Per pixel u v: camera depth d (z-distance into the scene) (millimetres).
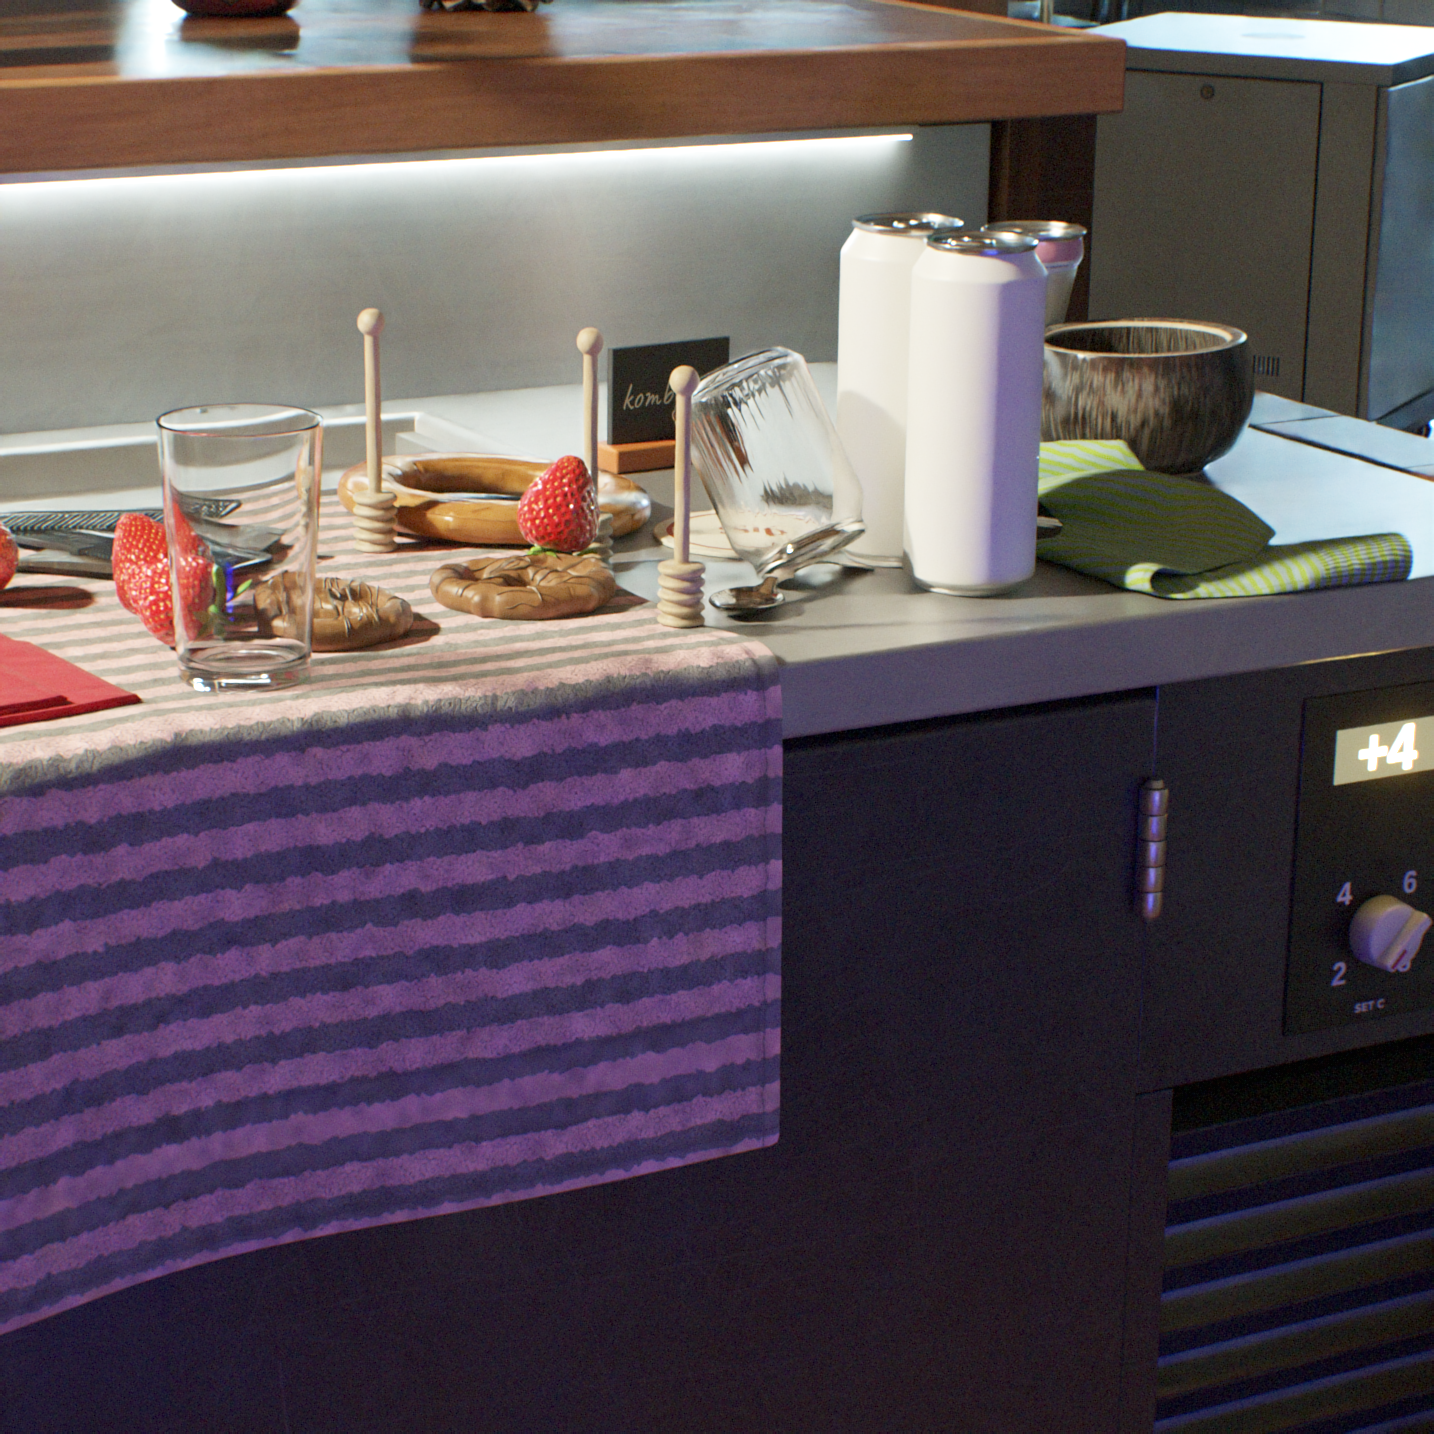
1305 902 1741
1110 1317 1735
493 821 1486
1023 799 1633
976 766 1616
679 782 1525
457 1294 1552
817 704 1560
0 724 1419
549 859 1502
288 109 1976
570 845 1506
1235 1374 1839
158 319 1993
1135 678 1640
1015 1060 1668
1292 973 1748
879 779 1592
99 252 1967
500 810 1486
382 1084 1494
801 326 2193
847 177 2183
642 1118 1557
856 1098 1629
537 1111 1530
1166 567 1667
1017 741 1623
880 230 1668
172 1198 1457
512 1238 1558
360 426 2015
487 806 1483
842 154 2177
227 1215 1475
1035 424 1647
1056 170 2243
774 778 1548
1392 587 1701
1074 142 2244
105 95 1924
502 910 1498
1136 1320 1757
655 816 1523
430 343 2076
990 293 1615
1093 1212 1714
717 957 1556
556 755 1492
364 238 2040
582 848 1509
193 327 2004
